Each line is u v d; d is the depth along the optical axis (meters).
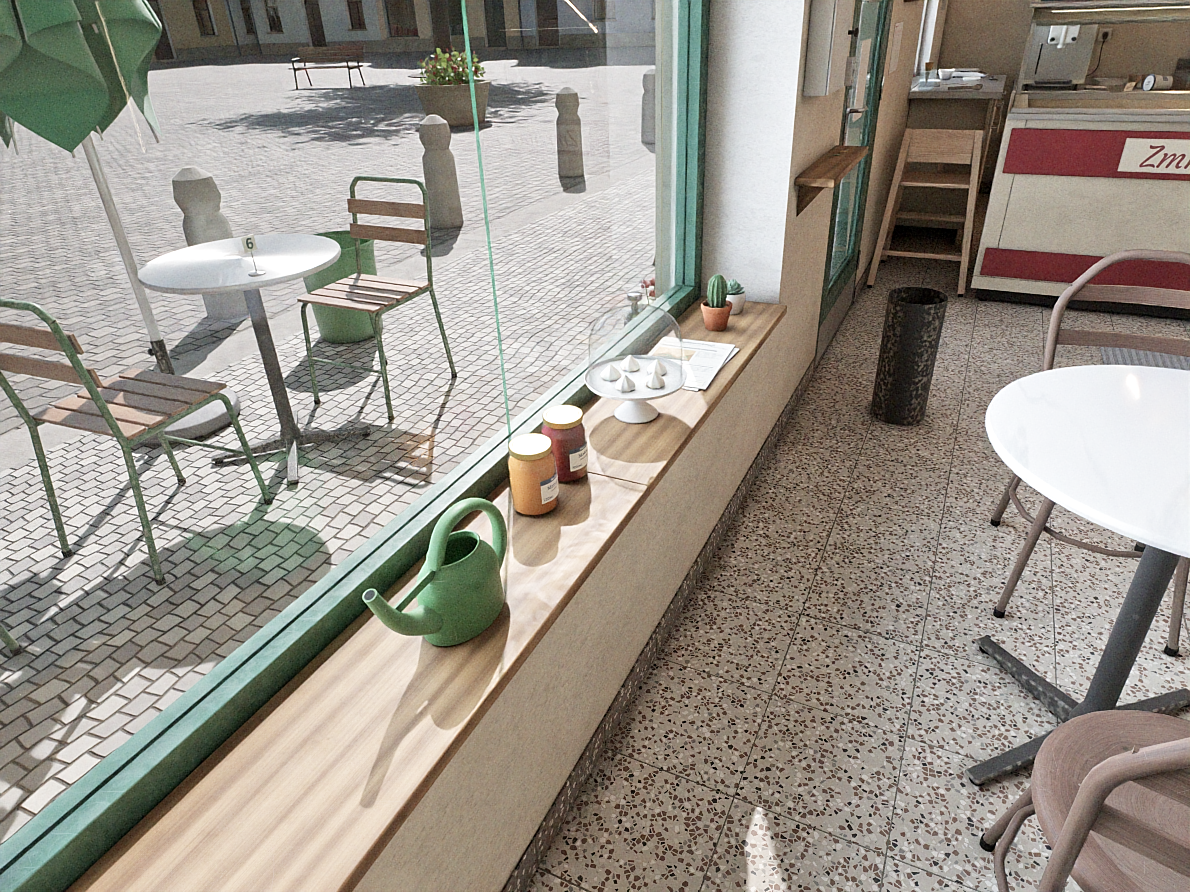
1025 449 1.304
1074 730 1.140
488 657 1.151
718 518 2.264
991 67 5.772
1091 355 3.389
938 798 1.555
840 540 2.306
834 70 2.189
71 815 0.890
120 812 0.914
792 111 2.160
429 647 1.174
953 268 4.532
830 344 3.611
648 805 1.567
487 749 1.183
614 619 1.600
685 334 2.245
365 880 0.949
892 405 2.879
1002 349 3.483
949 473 2.606
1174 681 1.791
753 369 2.303
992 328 3.704
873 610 2.038
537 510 1.457
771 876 1.430
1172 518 1.120
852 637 1.955
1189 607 2.001
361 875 0.886
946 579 2.135
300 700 1.092
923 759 1.635
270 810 0.942
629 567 1.623
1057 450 1.297
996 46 5.699
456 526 1.449
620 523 1.439
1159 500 1.161
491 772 1.211
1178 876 0.950
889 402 2.882
